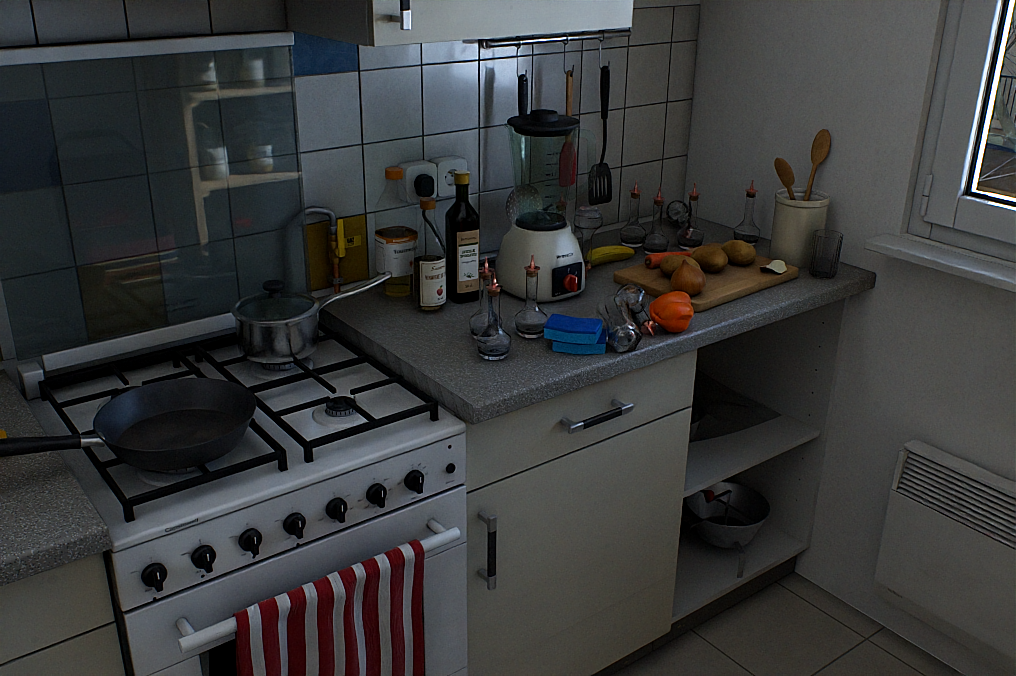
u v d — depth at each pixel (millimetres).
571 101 2273
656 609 2261
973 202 2068
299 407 1640
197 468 1515
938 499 2214
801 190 2354
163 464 1429
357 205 2100
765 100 2428
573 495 1949
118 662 1445
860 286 2262
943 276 2157
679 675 2339
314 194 2030
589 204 2509
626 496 2054
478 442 1743
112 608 1410
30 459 1476
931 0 2036
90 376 1773
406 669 1692
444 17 1708
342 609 1549
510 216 2263
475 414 1661
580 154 2435
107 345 1805
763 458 2386
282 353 1788
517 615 1965
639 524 2113
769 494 2698
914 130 2132
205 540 1439
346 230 2104
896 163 2184
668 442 2080
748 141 2500
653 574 2207
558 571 1998
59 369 1838
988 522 2119
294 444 1602
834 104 2276
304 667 1550
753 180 2413
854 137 2254
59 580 1346
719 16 2482
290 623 1509
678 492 2162
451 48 2113
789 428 2509
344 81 1988
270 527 1501
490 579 1819
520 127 1969
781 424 2528
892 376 2320
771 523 2717
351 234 2114
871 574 2505
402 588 1620
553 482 1900
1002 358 2092
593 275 2252
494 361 1815
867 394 2388
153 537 1381
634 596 2190
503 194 2330
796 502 2626
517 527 1879
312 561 1570
